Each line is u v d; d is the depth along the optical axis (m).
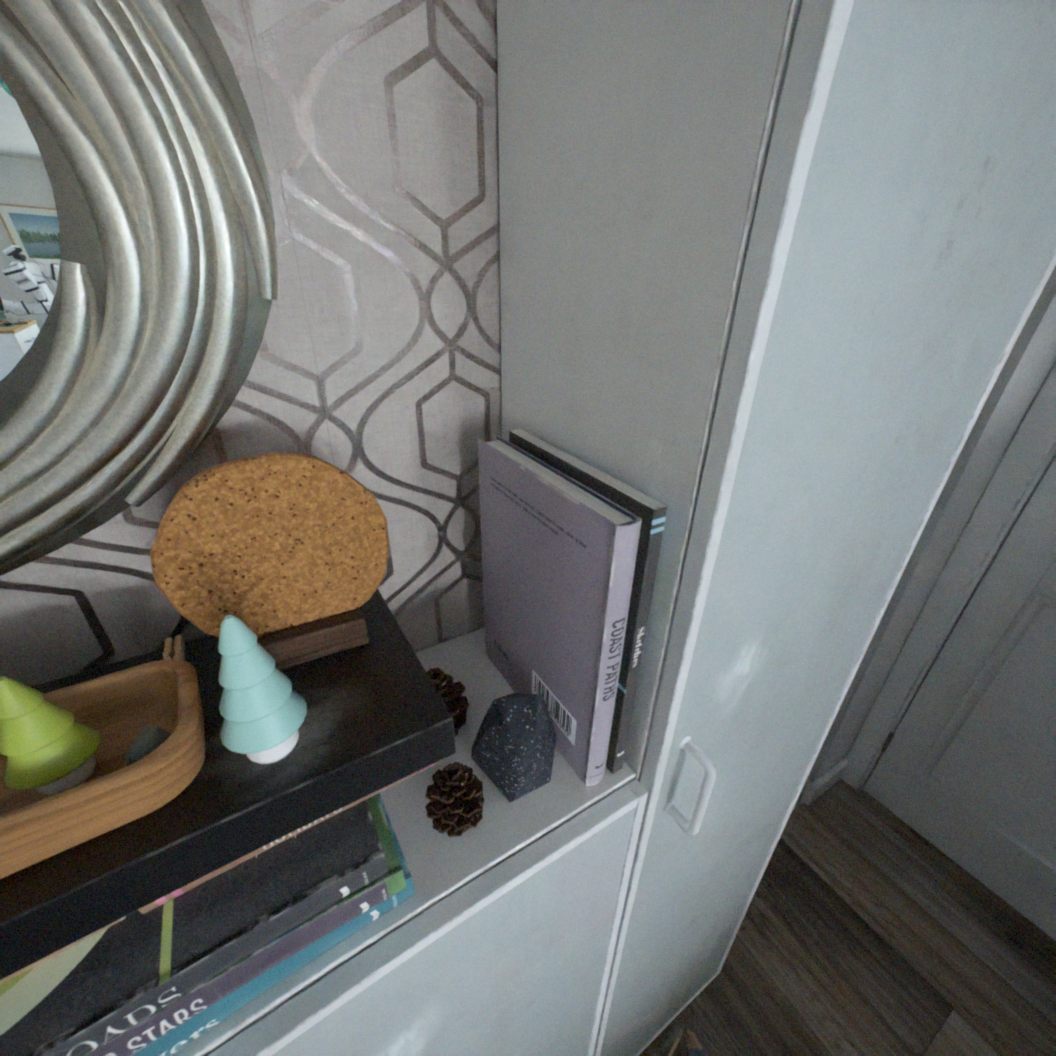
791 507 0.390
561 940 0.532
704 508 0.341
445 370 0.508
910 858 1.438
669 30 0.280
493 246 0.481
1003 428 1.035
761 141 0.251
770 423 0.326
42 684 0.395
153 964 0.297
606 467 0.421
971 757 1.322
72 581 0.418
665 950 0.794
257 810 0.311
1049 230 0.414
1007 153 0.335
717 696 0.472
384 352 0.470
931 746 1.397
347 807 0.374
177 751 0.295
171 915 0.318
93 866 0.280
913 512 0.538
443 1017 0.454
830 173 0.259
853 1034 1.117
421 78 0.397
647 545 0.364
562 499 0.391
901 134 0.274
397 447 0.517
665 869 0.618
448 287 0.475
